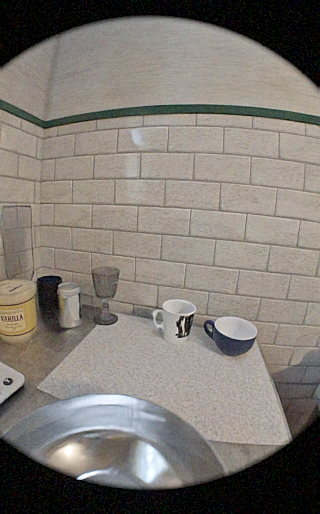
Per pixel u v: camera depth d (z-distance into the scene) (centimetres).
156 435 20.8
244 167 49.0
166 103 50.9
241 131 47.4
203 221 54.3
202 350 45.9
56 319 55.4
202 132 50.0
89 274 66.5
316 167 43.9
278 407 28.1
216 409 29.3
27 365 36.1
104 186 59.6
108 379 35.6
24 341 43.4
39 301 58.9
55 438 19.1
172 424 20.0
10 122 47.7
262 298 53.9
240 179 49.9
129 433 21.8
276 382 56.9
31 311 44.8
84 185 61.2
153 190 56.3
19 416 24.5
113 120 55.2
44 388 31.1
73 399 21.2
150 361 41.7
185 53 46.3
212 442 23.3
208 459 15.4
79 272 67.3
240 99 45.8
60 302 49.8
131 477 18.0
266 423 25.4
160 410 21.1
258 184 49.0
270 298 53.3
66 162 61.3
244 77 44.1
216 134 49.2
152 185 56.1
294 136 43.9
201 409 29.5
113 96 54.0
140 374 37.6
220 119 48.1
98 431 21.7
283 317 53.1
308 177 45.0
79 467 18.1
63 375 35.1
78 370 37.0
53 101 58.9
